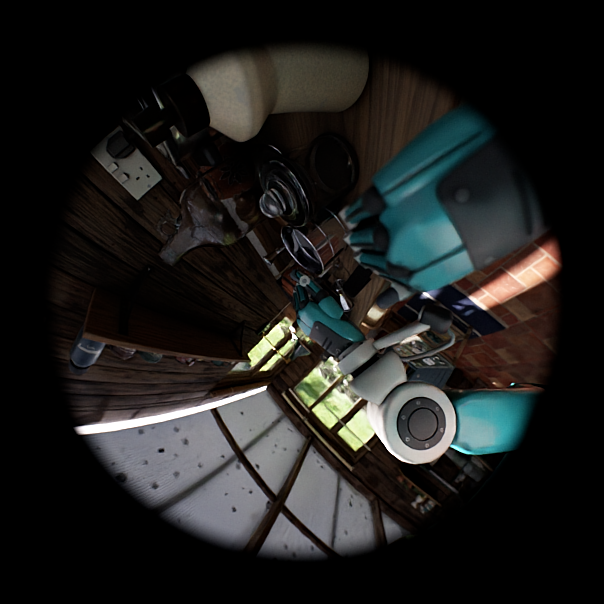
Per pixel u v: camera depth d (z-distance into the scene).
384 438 0.073
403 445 0.067
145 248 0.314
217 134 0.124
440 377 1.448
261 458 1.088
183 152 0.112
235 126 0.059
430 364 1.150
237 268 0.603
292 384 2.222
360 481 1.392
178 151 0.103
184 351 0.429
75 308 0.217
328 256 0.206
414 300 1.382
